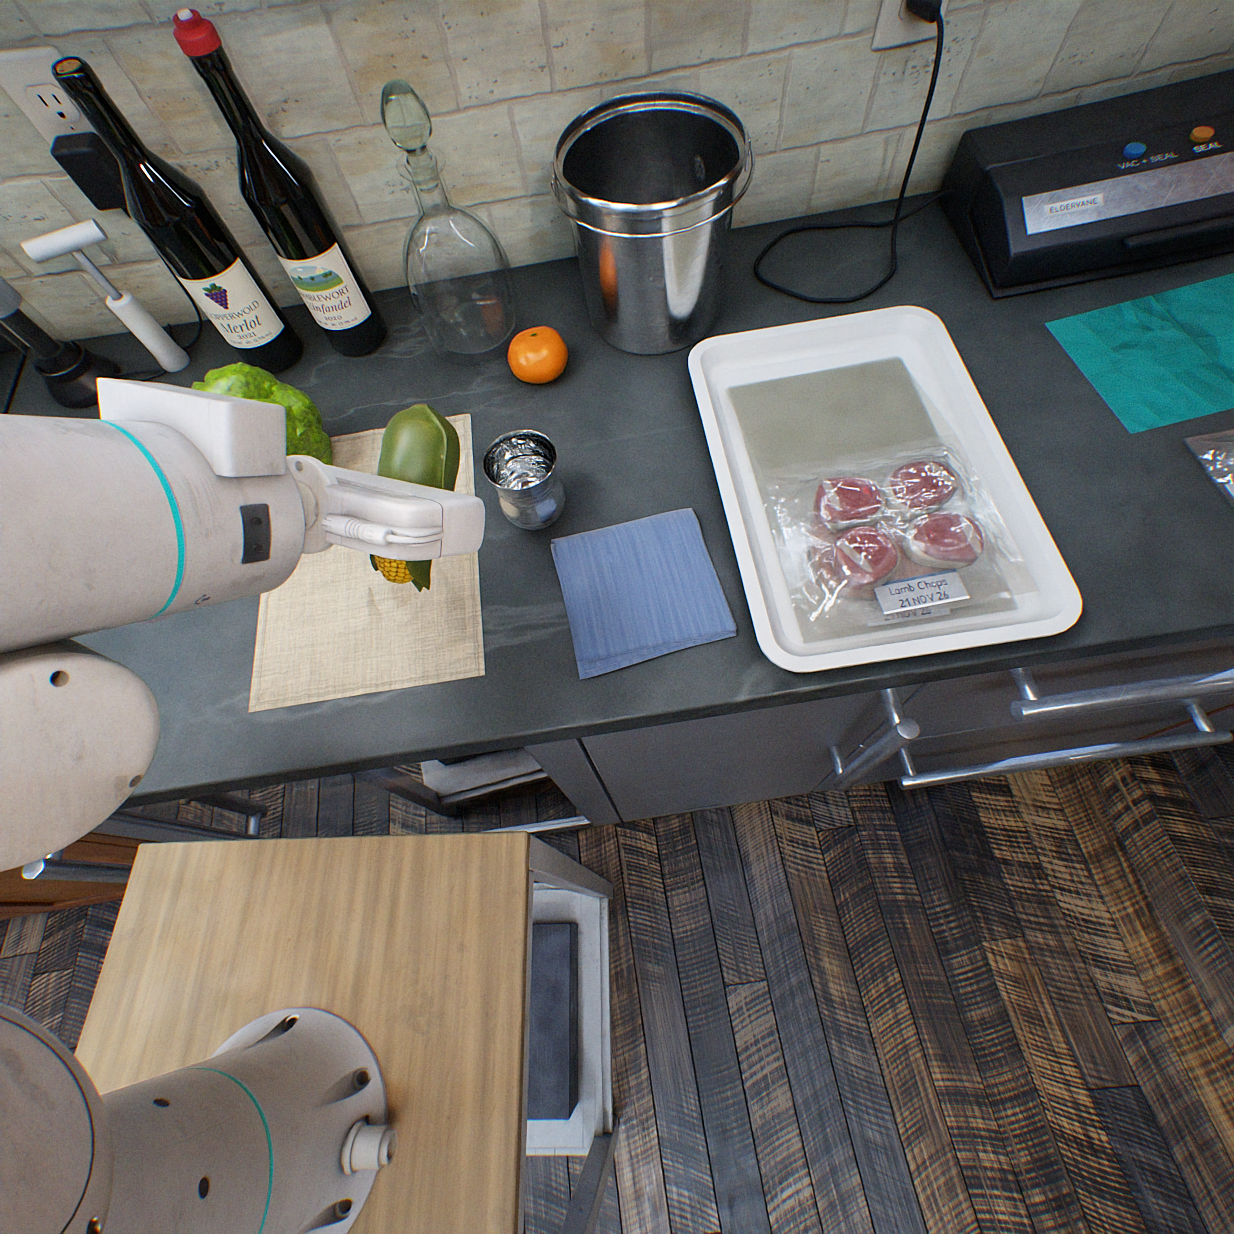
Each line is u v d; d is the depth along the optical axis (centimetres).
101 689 29.5
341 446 75.9
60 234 69.3
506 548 67.9
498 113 70.9
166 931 55.8
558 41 66.1
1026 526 60.7
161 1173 31.7
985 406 70.1
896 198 85.6
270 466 33.6
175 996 53.6
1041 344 73.0
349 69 66.0
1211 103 74.5
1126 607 59.1
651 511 68.2
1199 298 73.5
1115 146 73.4
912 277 79.3
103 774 30.8
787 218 85.9
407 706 61.3
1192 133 72.5
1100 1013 120.9
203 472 31.5
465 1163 47.1
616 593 63.8
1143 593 59.5
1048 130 75.7
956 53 72.2
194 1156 33.7
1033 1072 118.1
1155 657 73.7
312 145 71.3
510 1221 45.5
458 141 72.7
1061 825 134.7
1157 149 72.7
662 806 120.8
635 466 70.9
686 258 66.3
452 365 80.1
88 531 26.7
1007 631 56.2
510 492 60.8
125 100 66.3
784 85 72.3
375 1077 49.2
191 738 61.9
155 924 56.1
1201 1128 113.5
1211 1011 120.0
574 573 64.8
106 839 84.7
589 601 63.4
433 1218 46.0
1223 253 75.5
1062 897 129.2
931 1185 112.9
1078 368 71.1
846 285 79.8
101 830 80.1
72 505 26.3
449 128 71.5
